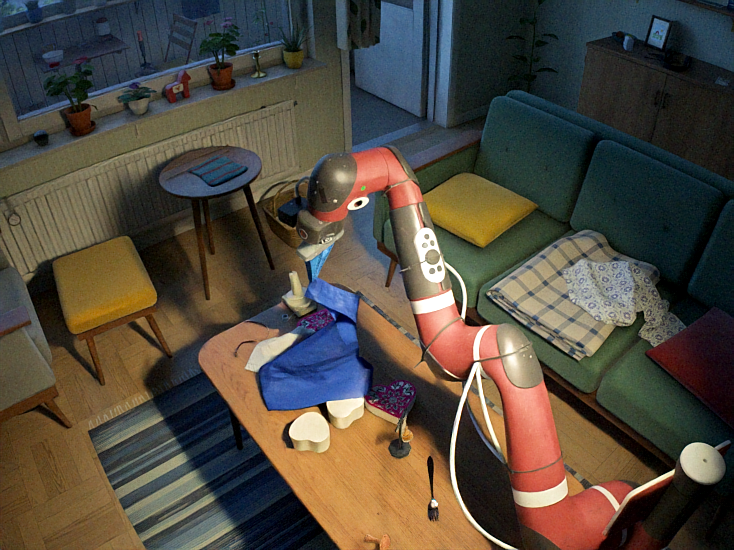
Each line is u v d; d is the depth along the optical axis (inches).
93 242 103.64
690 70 112.62
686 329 65.51
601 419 79.12
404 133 154.40
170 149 104.90
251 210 99.44
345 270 107.95
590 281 73.85
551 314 70.76
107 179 99.47
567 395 82.99
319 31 116.08
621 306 69.23
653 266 75.86
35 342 71.17
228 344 65.88
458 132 155.17
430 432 55.76
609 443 75.73
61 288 81.53
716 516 60.67
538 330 70.78
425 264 43.06
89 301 78.91
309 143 129.57
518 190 93.50
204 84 109.16
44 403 75.35
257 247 114.29
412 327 95.53
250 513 68.90
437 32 143.78
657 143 121.99
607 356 67.36
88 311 77.48
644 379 63.86
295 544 65.57
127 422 80.03
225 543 65.53
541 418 38.53
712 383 58.18
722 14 111.16
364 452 54.08
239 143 113.98
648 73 116.53
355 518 48.52
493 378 39.46
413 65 155.45
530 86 166.33
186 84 101.93
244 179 90.72
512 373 38.50
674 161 76.10
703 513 65.60
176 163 95.95
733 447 55.23
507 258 83.25
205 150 99.51
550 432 38.74
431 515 48.57
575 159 83.80
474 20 143.09
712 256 69.98
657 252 76.36
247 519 68.22
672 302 75.54
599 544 38.43
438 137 152.73
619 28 134.49
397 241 43.99
